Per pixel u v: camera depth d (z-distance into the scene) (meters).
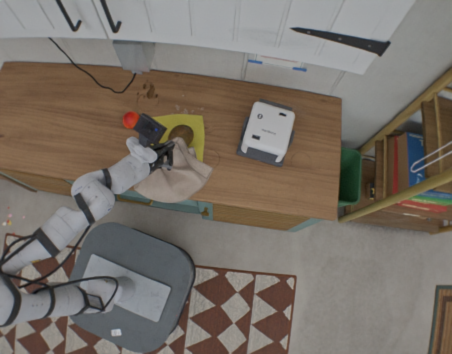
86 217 0.705
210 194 1.039
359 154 1.440
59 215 0.684
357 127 1.331
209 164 1.061
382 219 1.574
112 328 1.245
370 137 1.398
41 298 0.668
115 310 1.263
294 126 1.097
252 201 1.036
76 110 1.100
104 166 1.054
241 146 1.007
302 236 1.649
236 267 1.609
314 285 1.592
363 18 0.507
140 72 0.936
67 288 0.788
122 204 1.671
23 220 1.638
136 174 0.833
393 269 1.612
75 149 1.066
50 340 1.490
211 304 1.561
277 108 0.964
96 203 0.713
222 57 1.025
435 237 1.654
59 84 1.125
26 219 1.640
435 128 0.938
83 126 1.086
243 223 1.461
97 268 1.292
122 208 1.667
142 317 1.260
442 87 0.866
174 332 1.524
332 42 0.589
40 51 1.082
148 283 1.284
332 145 1.085
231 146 1.077
